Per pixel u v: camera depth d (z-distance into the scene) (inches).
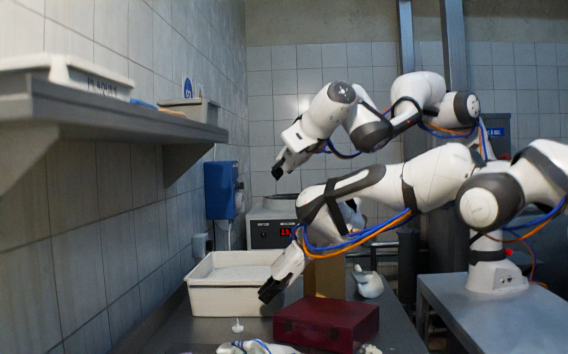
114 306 39.20
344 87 39.88
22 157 19.92
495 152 97.34
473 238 56.06
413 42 129.21
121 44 42.81
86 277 34.36
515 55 133.08
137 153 46.96
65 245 31.45
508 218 27.53
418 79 47.16
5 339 23.44
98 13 37.48
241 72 126.69
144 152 49.09
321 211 39.22
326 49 136.48
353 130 41.89
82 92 19.92
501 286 54.47
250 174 139.52
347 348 38.99
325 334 40.15
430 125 51.69
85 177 35.15
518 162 28.40
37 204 28.08
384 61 135.64
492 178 27.80
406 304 101.01
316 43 136.56
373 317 43.17
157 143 50.02
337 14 135.78
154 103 52.77
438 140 85.00
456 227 87.35
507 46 133.11
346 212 40.41
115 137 32.75
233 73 112.51
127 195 43.86
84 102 20.12
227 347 40.36
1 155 19.98
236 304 49.88
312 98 137.41
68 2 32.12
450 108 49.48
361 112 41.59
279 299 49.65
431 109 51.12
